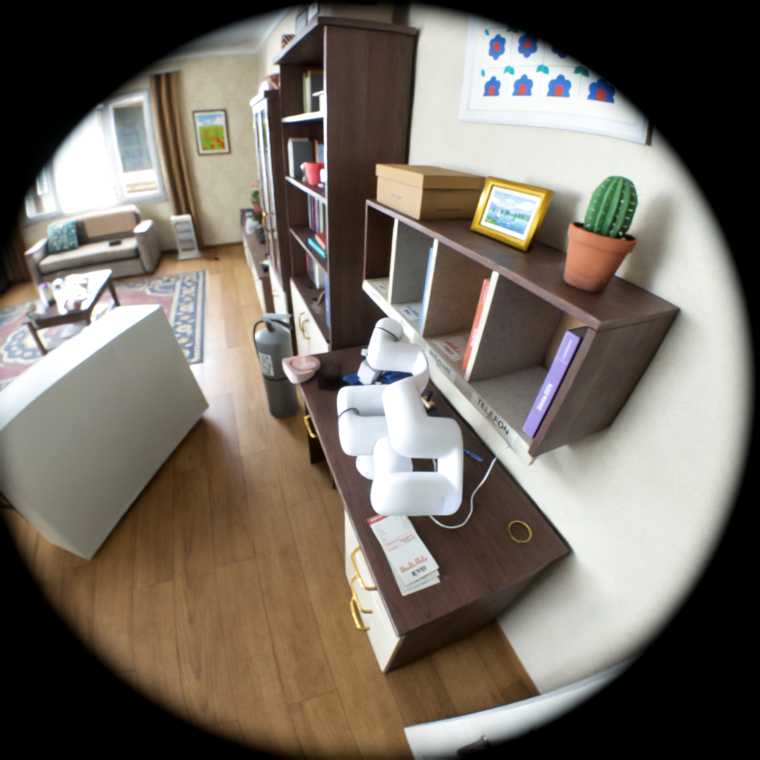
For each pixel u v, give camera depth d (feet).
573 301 1.653
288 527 5.488
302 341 7.594
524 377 2.690
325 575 4.903
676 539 1.922
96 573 4.585
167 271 14.410
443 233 2.568
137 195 14.299
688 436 1.801
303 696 3.660
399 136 3.828
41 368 4.536
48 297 8.315
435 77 3.171
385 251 4.067
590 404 1.959
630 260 1.946
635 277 1.942
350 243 4.451
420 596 2.513
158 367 5.994
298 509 5.757
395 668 3.849
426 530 2.957
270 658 3.984
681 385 1.802
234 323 10.789
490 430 3.707
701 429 1.718
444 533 2.938
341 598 4.651
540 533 2.941
